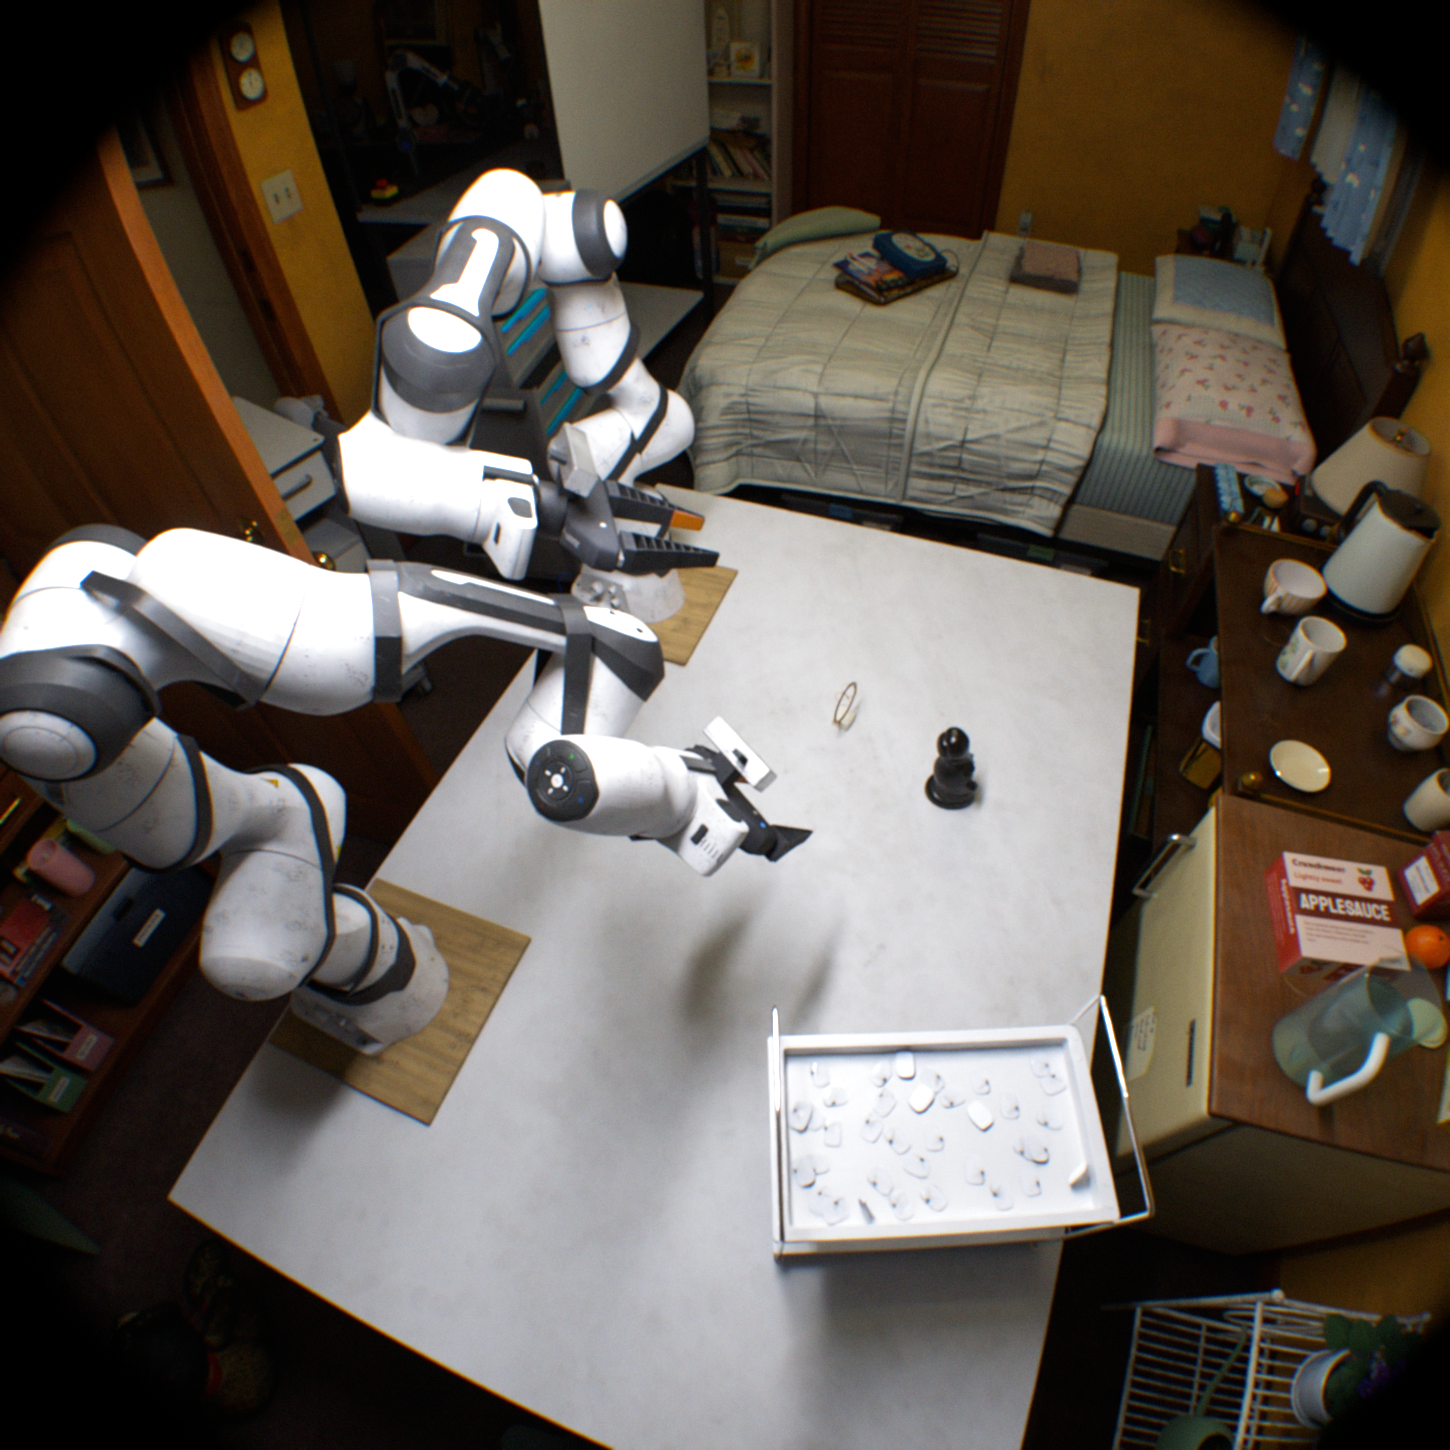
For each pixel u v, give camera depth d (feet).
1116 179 10.930
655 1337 2.659
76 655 1.507
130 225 2.469
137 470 3.596
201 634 1.633
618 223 3.057
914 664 4.621
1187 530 6.628
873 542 5.304
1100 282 8.677
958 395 7.115
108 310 2.798
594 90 7.292
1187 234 10.147
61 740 1.508
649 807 2.220
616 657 2.227
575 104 7.103
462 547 9.147
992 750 4.233
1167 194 10.827
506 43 9.510
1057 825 3.943
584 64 6.997
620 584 4.608
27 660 1.463
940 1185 2.291
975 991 3.436
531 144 9.856
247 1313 4.317
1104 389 7.082
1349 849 3.465
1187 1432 3.422
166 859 2.091
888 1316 2.692
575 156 7.398
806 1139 2.381
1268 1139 2.864
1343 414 6.423
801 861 3.838
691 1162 3.032
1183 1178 3.587
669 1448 2.439
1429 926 3.067
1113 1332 4.492
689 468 10.035
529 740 2.246
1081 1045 2.471
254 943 2.259
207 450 3.322
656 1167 3.021
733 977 3.491
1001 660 4.632
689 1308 2.718
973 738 4.284
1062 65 9.982
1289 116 7.562
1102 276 8.778
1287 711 4.223
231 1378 3.881
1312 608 4.730
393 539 6.651
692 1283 2.769
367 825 6.460
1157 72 9.601
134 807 1.946
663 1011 3.402
